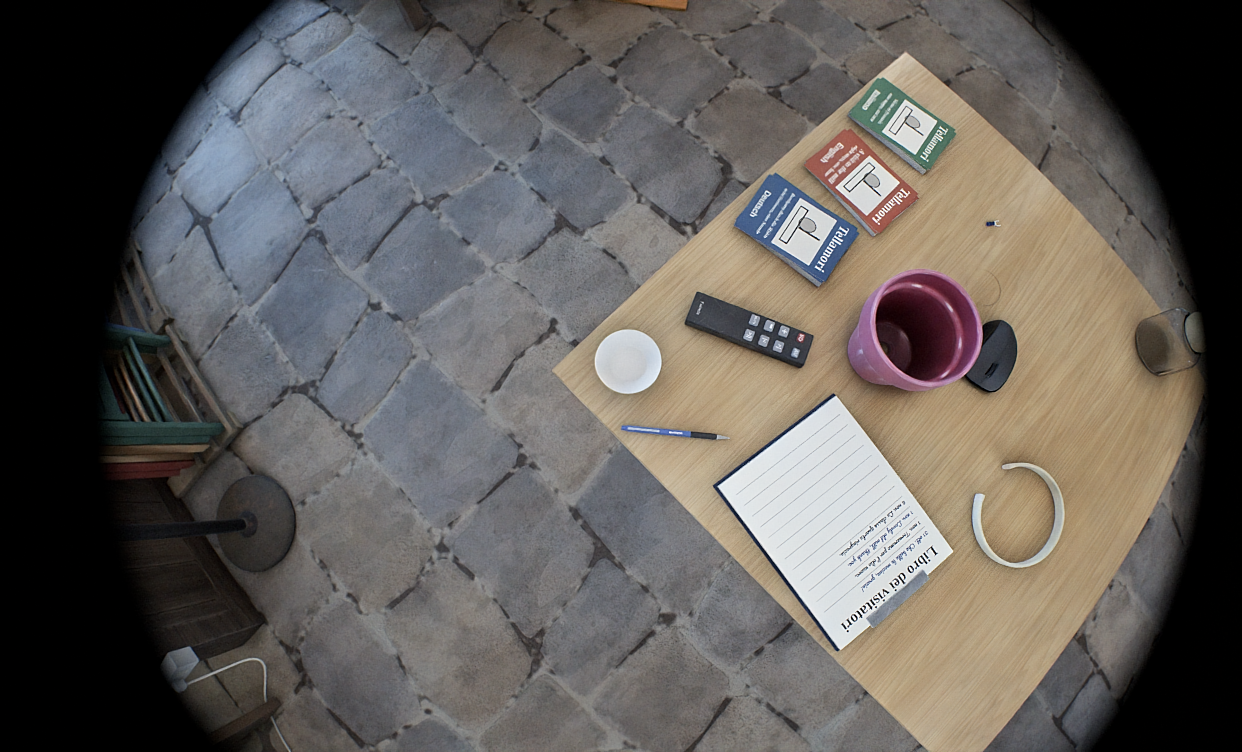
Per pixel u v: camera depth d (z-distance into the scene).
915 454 0.639
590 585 1.331
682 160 1.518
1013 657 0.601
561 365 0.650
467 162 1.509
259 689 1.266
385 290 1.446
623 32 1.592
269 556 1.302
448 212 1.484
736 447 0.638
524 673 1.296
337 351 1.419
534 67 1.568
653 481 1.373
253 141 1.524
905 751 1.271
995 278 0.678
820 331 0.662
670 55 1.581
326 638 1.295
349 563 1.330
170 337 1.363
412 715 1.272
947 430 0.645
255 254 1.459
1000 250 0.685
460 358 1.416
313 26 1.602
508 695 1.286
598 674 1.296
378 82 1.556
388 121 1.531
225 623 1.160
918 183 0.698
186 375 1.403
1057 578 0.617
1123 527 0.628
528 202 1.491
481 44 1.584
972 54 1.613
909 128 0.699
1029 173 0.706
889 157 0.703
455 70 1.563
